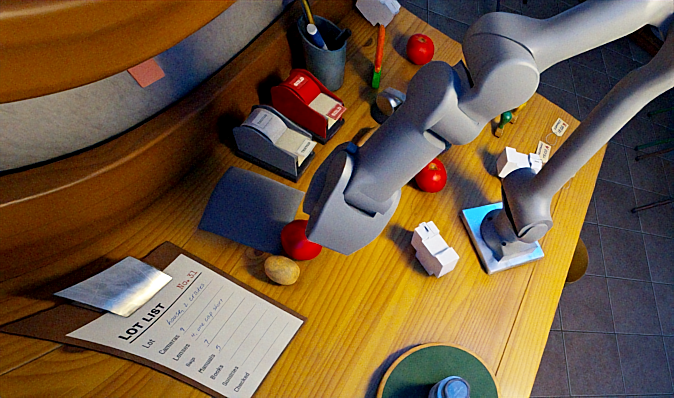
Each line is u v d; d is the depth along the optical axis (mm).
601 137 518
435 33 887
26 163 473
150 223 544
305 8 629
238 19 592
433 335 669
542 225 655
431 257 654
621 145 2311
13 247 474
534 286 787
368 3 782
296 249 577
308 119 652
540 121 937
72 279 501
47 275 497
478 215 760
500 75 350
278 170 630
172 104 546
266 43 625
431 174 698
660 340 1967
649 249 2135
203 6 279
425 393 608
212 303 543
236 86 594
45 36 232
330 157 466
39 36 231
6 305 482
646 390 1835
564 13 348
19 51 229
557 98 2201
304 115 646
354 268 648
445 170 729
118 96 500
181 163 562
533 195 634
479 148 834
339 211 460
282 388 554
